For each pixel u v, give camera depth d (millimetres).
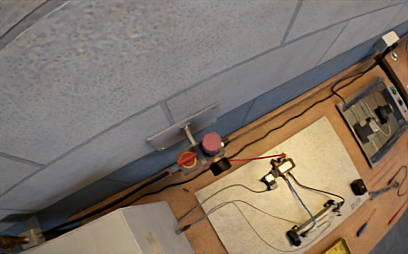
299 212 724
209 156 410
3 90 124
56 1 99
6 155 189
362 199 727
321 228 703
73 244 284
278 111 771
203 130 539
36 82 144
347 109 817
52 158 263
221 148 418
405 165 769
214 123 533
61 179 343
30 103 157
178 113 363
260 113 712
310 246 685
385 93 825
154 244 353
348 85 883
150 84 244
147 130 359
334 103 856
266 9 217
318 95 866
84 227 293
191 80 285
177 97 309
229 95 410
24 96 146
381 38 652
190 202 751
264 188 751
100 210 452
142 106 279
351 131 820
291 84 578
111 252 283
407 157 780
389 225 694
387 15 437
